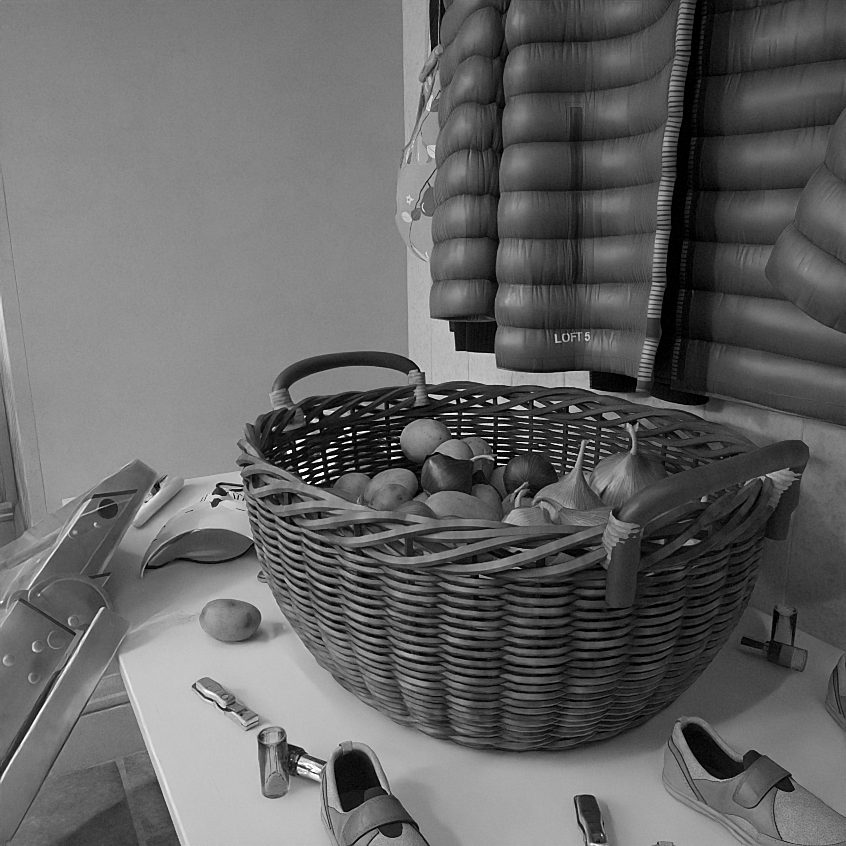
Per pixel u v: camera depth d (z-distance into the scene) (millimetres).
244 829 581
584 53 843
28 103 1166
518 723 607
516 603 554
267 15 1302
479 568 547
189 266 1325
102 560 900
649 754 657
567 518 681
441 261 972
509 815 591
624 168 844
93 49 1192
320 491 620
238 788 624
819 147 668
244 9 1283
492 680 584
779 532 644
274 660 808
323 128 1386
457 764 648
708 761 629
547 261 886
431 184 1146
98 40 1193
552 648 568
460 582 556
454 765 647
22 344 1228
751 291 737
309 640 712
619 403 925
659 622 575
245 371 1408
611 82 841
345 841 530
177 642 845
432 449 955
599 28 834
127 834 1237
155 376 1335
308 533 633
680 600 582
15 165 1175
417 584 588
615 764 645
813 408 709
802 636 838
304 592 674
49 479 1287
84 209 1231
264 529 707
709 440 801
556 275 893
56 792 1331
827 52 652
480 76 912
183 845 581
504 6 905
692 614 595
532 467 898
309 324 1448
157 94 1247
